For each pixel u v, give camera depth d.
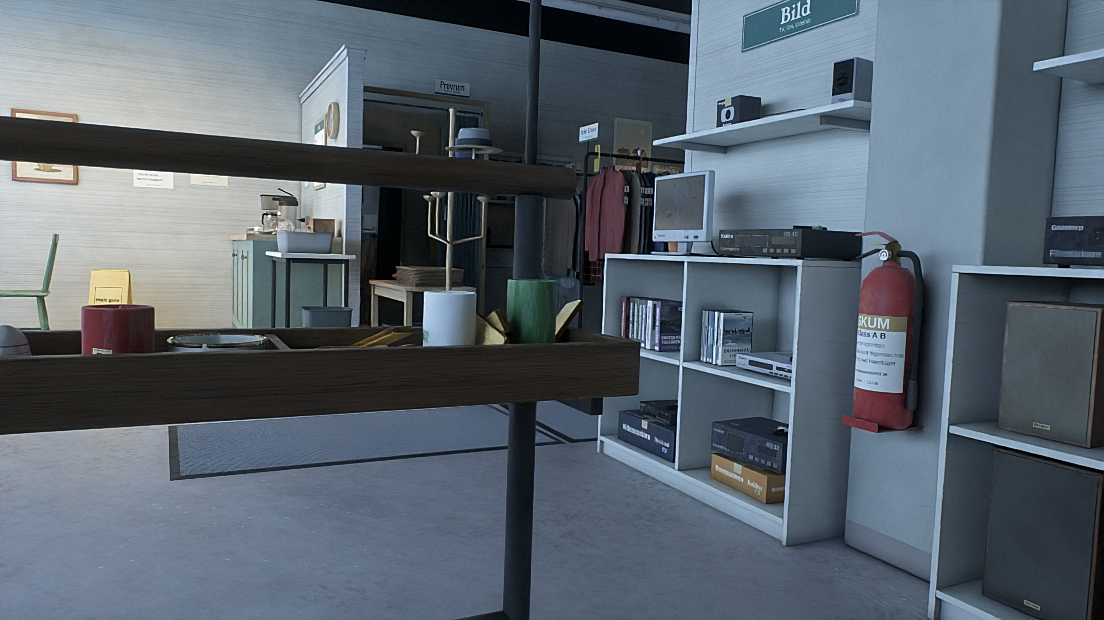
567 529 2.367
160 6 6.381
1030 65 1.948
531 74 0.998
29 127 0.751
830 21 2.719
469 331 0.833
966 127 1.958
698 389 2.796
